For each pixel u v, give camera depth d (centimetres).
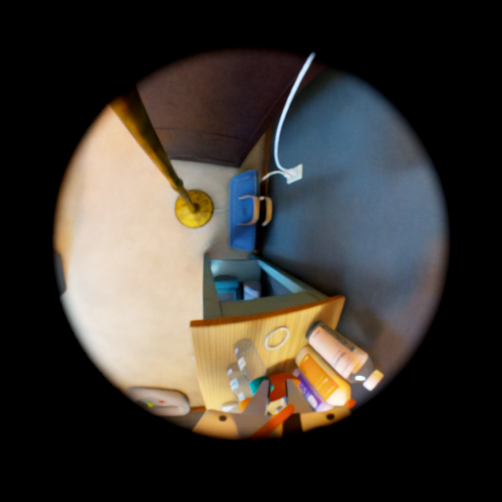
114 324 73.5
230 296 78.3
